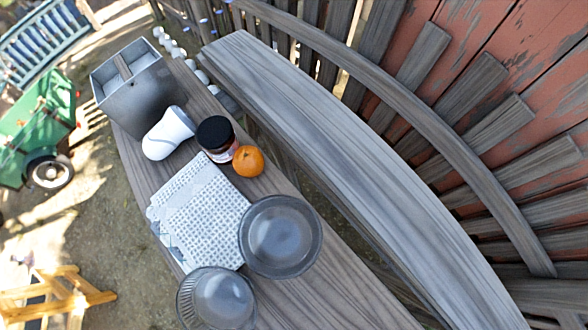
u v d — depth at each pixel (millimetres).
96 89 301
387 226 279
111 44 1891
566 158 170
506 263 415
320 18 572
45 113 739
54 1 1309
